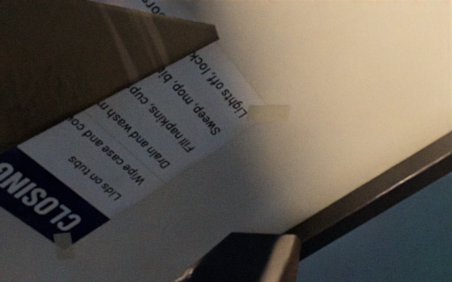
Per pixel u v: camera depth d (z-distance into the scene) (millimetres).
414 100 617
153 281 718
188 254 700
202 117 580
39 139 561
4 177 581
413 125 638
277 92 578
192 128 586
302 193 672
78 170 592
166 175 617
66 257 665
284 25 534
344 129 624
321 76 576
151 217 651
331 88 587
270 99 582
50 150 571
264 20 527
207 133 593
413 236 2155
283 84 574
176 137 589
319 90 586
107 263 684
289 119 602
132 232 660
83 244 658
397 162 669
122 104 554
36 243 644
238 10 516
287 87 577
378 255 2187
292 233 695
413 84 603
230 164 625
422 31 565
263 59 552
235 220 679
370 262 2204
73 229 641
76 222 635
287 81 572
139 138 582
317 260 2139
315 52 558
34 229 630
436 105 627
